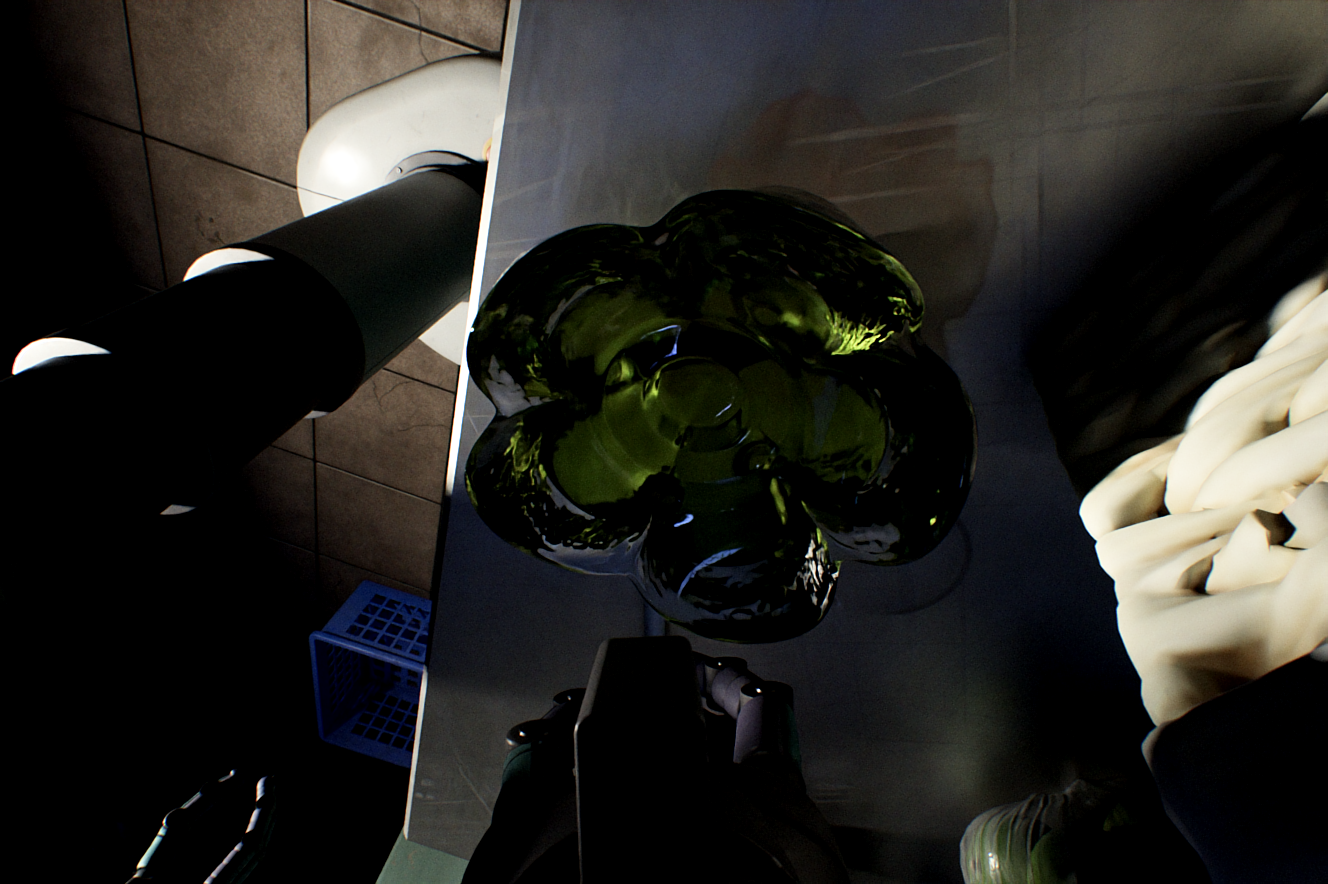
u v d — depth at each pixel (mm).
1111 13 138
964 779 288
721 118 162
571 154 173
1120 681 241
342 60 986
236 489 1544
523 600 272
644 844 70
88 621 1976
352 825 2440
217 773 2397
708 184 171
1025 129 152
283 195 1121
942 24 144
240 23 981
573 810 86
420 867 1290
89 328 394
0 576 313
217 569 1724
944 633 243
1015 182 159
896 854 330
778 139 163
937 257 171
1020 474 202
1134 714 249
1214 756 81
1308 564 88
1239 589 96
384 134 775
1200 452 116
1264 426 109
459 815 386
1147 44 140
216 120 1069
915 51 148
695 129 165
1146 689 99
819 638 255
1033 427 193
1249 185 143
